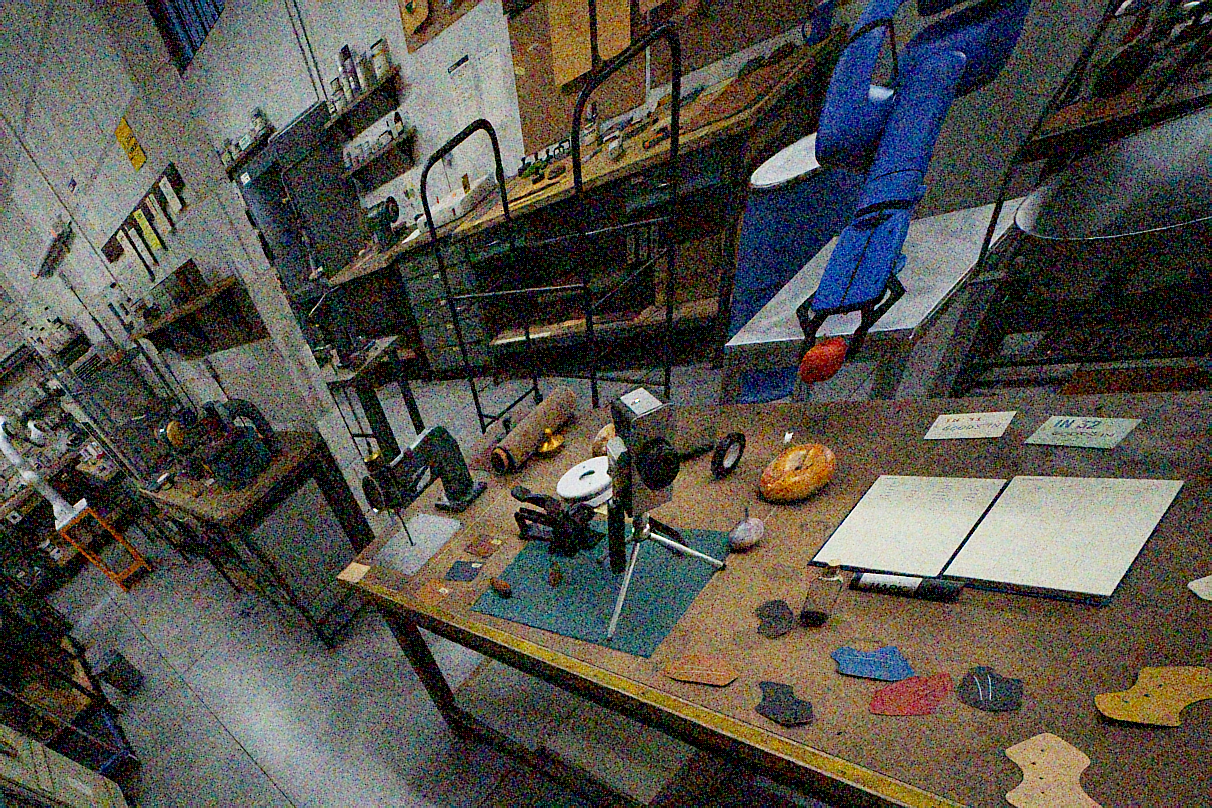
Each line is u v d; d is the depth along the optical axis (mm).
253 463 2162
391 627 1529
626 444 652
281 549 2365
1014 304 1561
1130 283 493
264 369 2083
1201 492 593
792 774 645
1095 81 1222
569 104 2768
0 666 4118
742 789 1224
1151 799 473
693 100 2347
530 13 2605
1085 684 542
